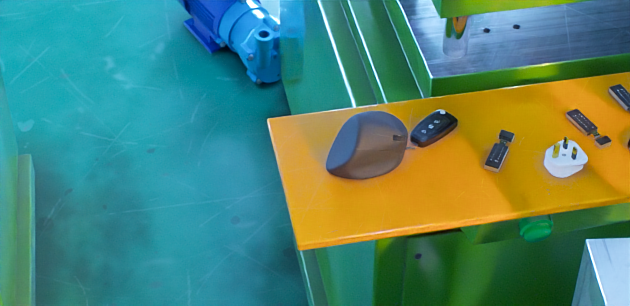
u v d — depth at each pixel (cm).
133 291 244.0
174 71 302.1
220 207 263.2
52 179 270.5
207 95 294.4
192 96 294.1
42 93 295.2
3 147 241.9
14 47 310.4
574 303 149.7
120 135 282.5
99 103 292.0
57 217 260.9
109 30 316.2
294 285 245.1
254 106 290.9
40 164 274.6
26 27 317.4
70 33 315.2
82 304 241.3
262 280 246.2
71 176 271.3
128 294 243.3
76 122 286.4
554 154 149.9
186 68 303.0
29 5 325.6
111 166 273.9
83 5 325.5
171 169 273.1
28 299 234.2
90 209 262.9
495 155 152.8
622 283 137.7
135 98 293.5
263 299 242.1
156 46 310.5
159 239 255.6
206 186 268.6
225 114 288.5
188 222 259.6
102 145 279.7
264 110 289.7
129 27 317.2
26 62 305.2
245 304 241.1
